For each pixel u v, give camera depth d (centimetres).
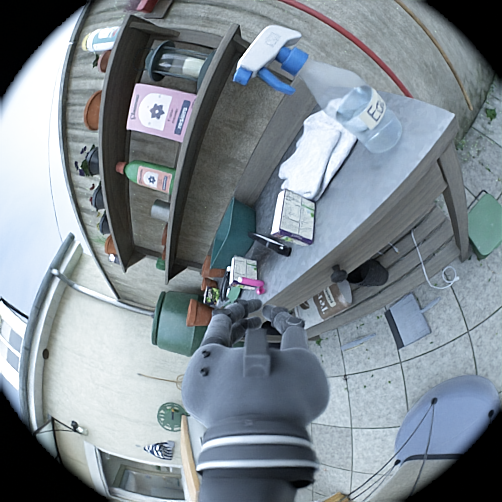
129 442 65.1
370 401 58.0
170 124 35.9
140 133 48.4
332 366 94.7
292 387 7.7
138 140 50.3
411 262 55.5
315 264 27.7
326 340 109.3
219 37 23.9
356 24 17.6
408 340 57.1
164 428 92.5
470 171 36.4
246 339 9.6
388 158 17.2
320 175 27.4
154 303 178.9
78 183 56.9
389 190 16.8
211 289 83.3
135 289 150.6
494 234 20.0
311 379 8.6
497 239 18.5
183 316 109.1
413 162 13.6
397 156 15.8
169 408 118.6
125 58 18.0
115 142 38.3
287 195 28.6
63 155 40.3
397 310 69.8
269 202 54.3
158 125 35.4
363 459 32.6
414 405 32.3
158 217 60.0
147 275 127.5
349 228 22.2
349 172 24.2
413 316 59.8
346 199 23.9
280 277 36.1
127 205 66.4
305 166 32.5
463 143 36.7
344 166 25.6
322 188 29.2
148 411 107.1
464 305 35.4
